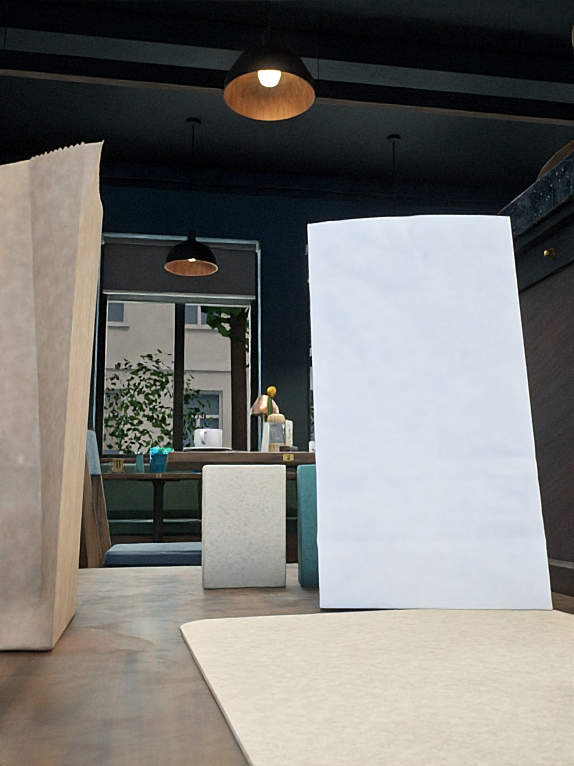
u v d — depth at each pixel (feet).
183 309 17.979
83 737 0.790
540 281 2.178
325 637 1.284
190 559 7.118
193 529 15.191
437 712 0.843
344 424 1.676
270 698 0.906
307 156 17.492
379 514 1.628
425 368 1.665
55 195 1.351
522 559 1.577
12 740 0.782
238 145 16.914
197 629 1.368
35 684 1.012
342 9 12.177
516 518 1.592
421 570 1.599
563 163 1.920
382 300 1.704
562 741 0.743
